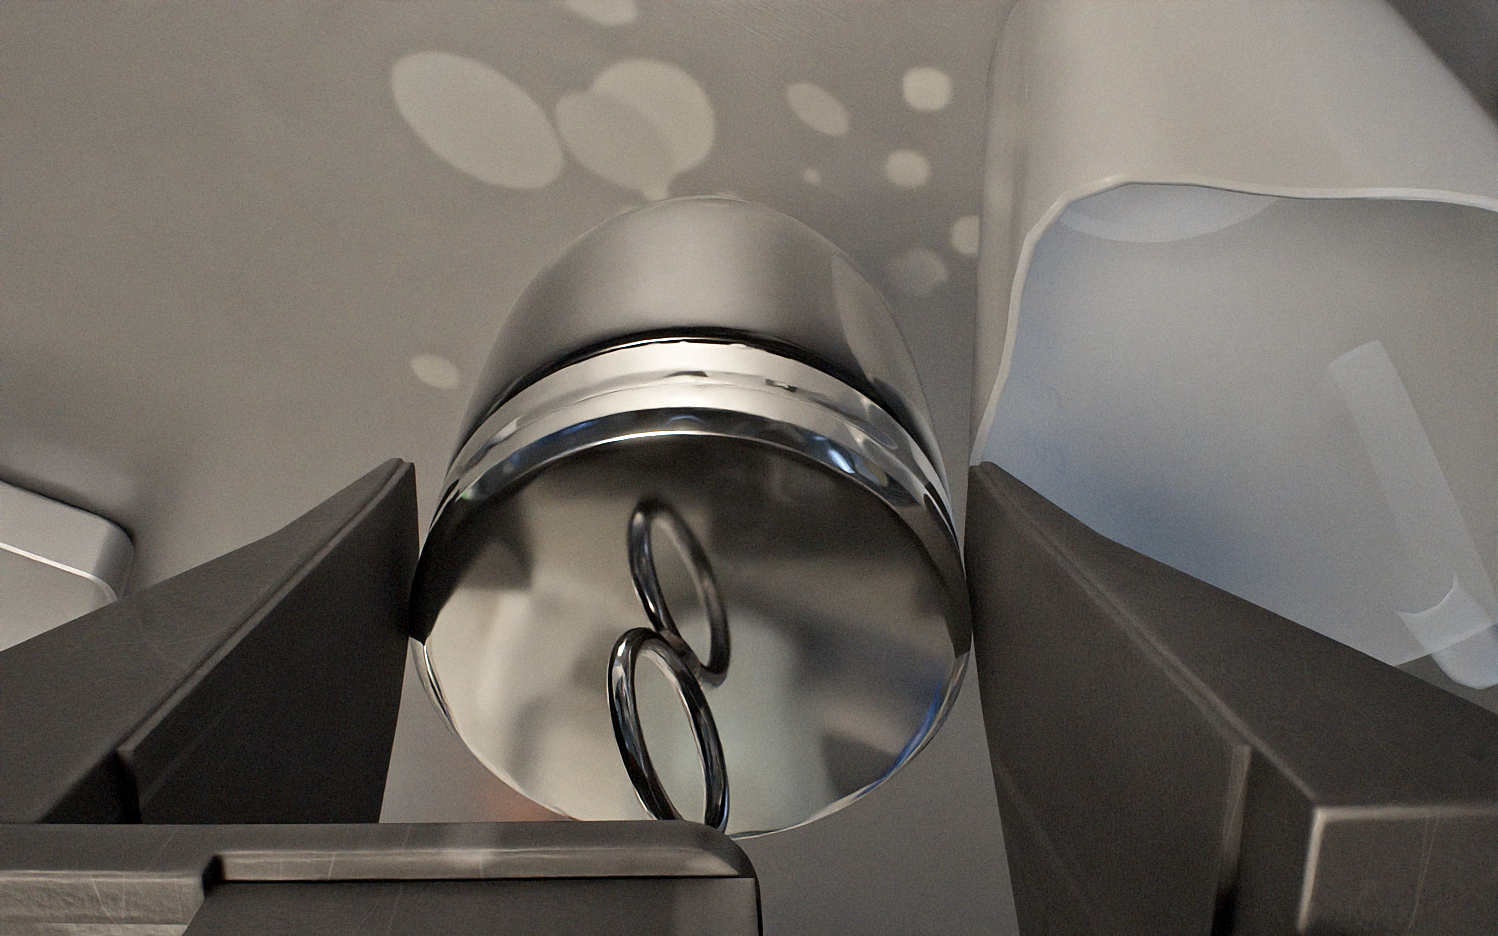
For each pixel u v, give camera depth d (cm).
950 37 28.3
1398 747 8.6
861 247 32.0
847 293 16.5
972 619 15.1
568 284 16.3
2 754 8.2
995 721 14.1
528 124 30.3
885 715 15.2
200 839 7.3
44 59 29.9
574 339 14.8
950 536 14.3
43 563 38.1
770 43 28.6
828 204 31.2
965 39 28.3
